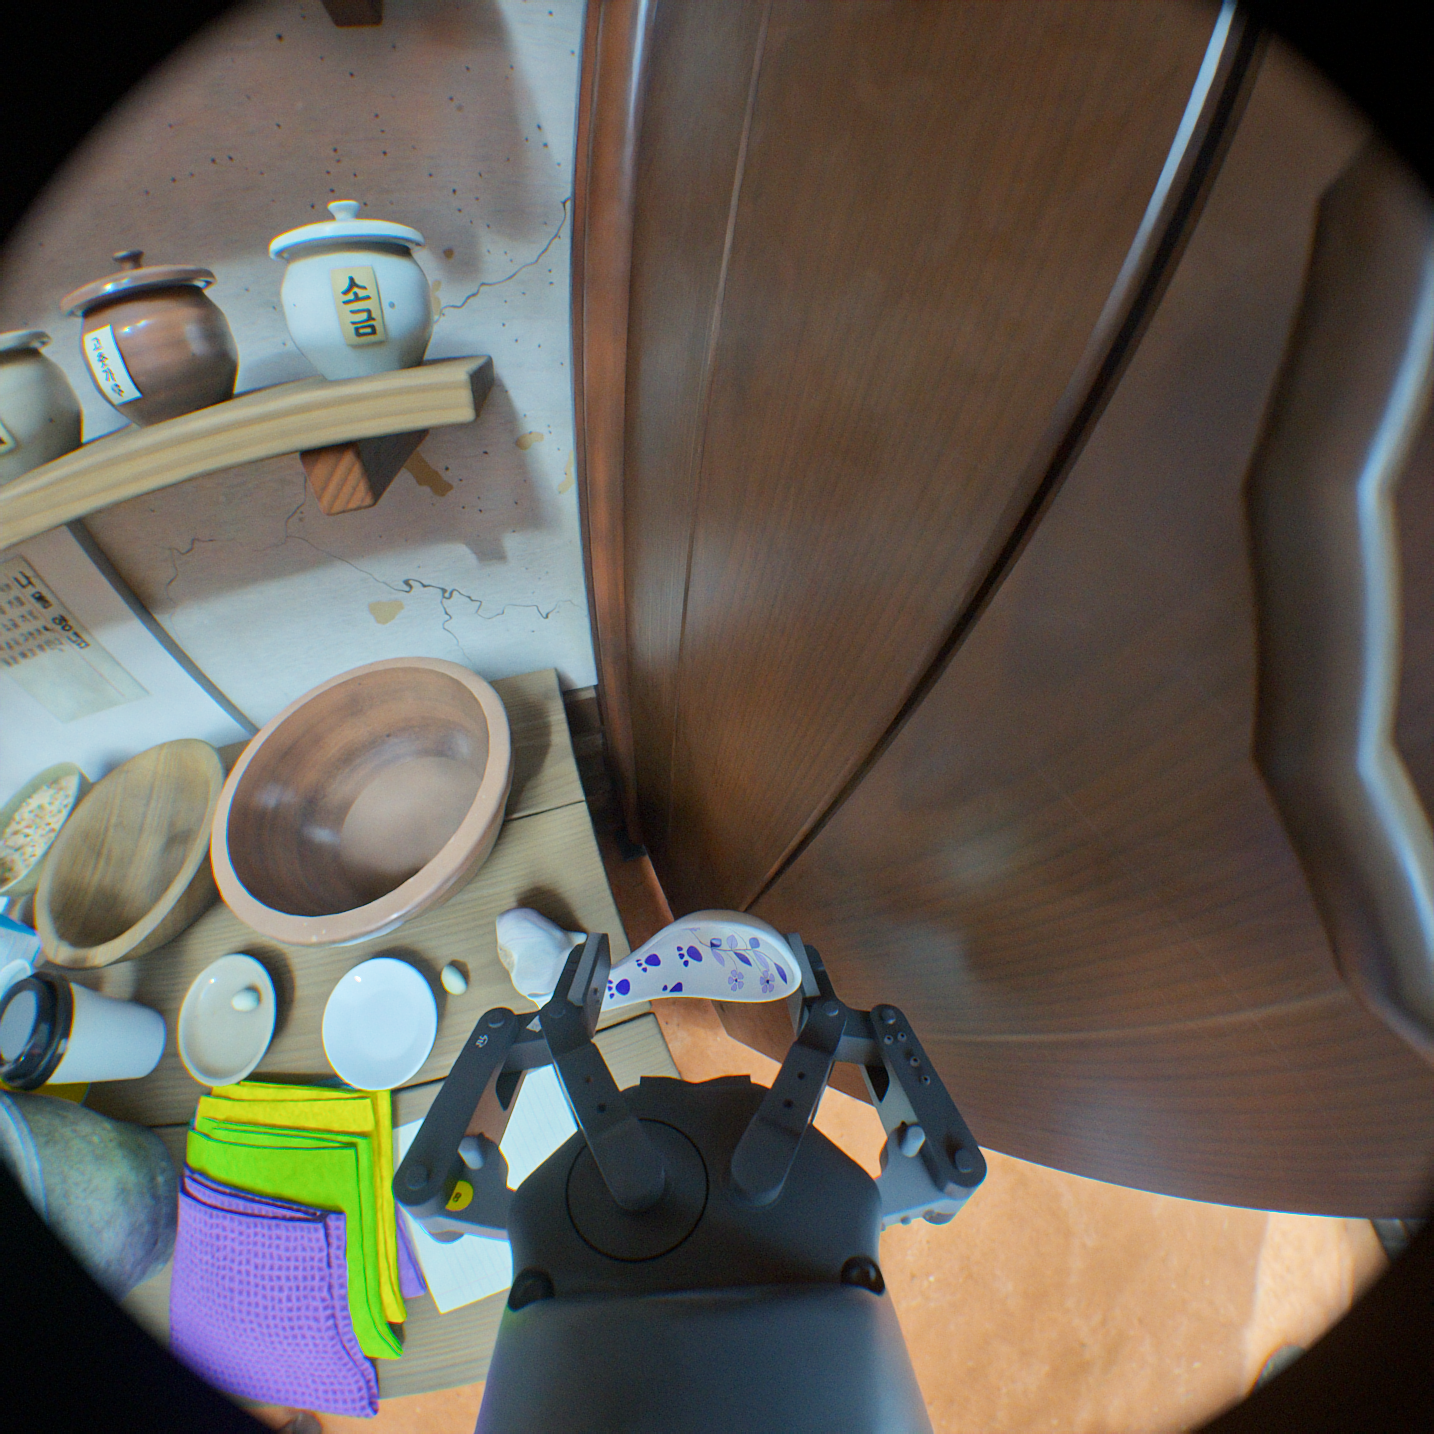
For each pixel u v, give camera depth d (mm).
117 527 145
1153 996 53
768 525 144
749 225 95
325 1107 141
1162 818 52
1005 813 83
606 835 944
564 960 242
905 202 54
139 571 176
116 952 108
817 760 156
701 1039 671
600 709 608
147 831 196
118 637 181
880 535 99
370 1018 194
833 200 67
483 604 403
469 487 309
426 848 289
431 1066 191
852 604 117
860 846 140
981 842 91
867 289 73
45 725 154
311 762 261
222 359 97
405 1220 119
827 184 66
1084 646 60
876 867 134
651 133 119
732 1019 534
